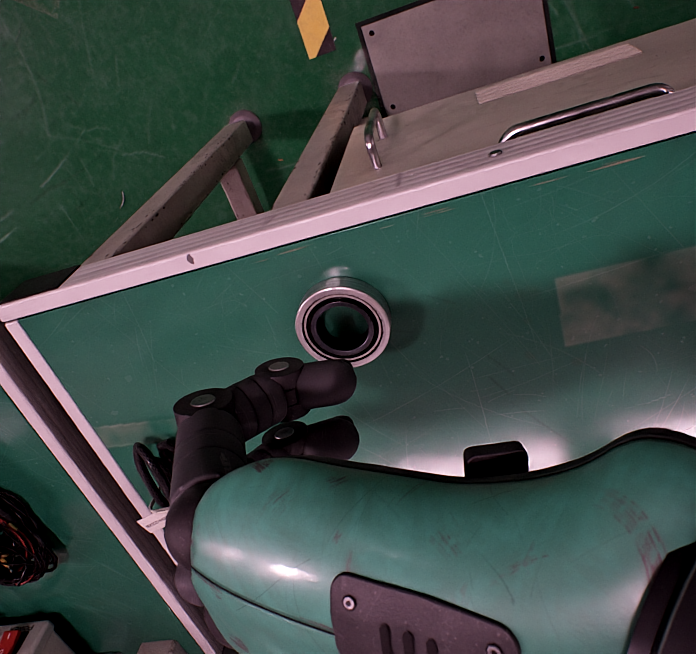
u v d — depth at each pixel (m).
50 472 0.468
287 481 0.146
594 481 0.112
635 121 0.295
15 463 0.467
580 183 0.309
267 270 0.355
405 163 0.554
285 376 0.240
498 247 0.332
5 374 0.419
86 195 1.223
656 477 0.104
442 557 0.120
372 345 0.360
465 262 0.339
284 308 0.367
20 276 1.343
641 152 0.298
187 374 0.402
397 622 0.122
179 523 0.163
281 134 1.117
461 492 0.130
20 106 1.141
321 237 0.340
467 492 0.130
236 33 1.034
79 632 0.585
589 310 0.346
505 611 0.111
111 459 0.453
